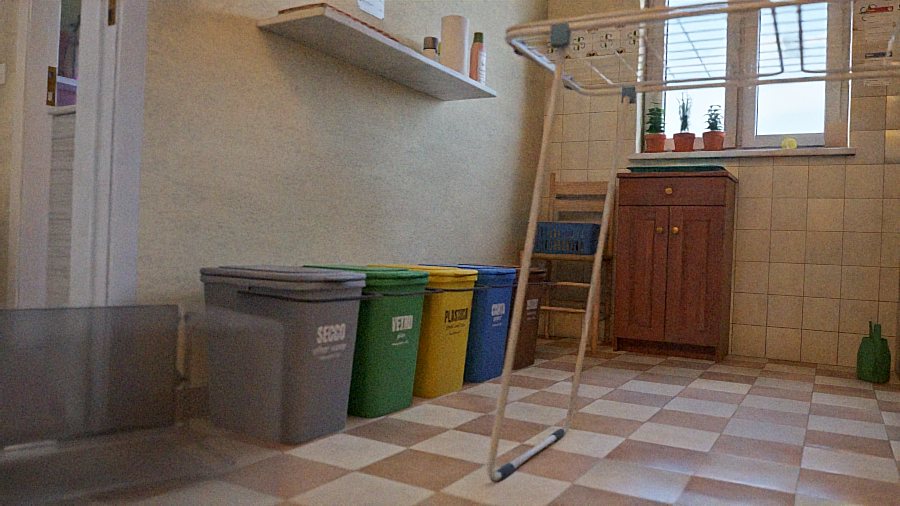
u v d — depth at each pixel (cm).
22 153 254.6
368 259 237.4
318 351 157.9
